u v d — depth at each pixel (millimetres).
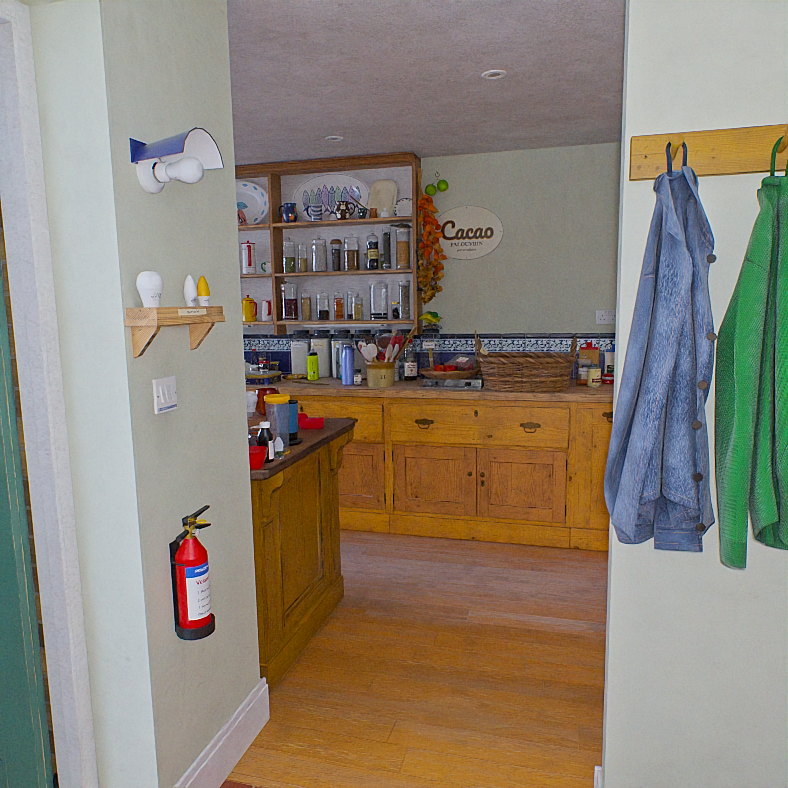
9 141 1407
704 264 1271
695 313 1250
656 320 1263
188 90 1676
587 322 4019
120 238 1438
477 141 3748
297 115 3164
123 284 1451
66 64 1401
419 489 3829
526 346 4133
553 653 2547
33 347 1467
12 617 1551
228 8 2005
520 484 3660
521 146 3891
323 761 1971
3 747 1624
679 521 1343
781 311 1208
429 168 4151
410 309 4314
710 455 1418
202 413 1773
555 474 3588
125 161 1448
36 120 1431
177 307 1509
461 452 3717
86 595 1593
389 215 4179
